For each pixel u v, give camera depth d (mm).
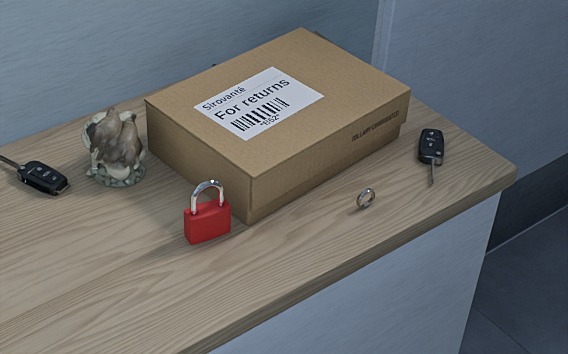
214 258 885
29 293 838
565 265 2012
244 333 868
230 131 929
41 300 832
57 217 920
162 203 944
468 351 1809
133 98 1089
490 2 1486
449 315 1149
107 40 1038
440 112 1572
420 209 955
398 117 1018
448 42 1472
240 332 840
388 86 1007
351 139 969
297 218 935
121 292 844
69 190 953
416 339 1125
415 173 1001
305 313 920
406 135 1055
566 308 1912
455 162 1020
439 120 1082
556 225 2115
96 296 839
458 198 971
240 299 844
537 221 2087
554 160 1966
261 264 881
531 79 1712
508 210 1957
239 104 966
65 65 1020
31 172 954
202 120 942
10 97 997
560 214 2145
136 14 1044
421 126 1070
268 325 887
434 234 1004
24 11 950
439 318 1134
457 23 1459
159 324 816
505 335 1846
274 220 931
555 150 1946
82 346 793
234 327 829
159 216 928
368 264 947
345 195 967
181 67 1133
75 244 891
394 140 1047
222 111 955
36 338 798
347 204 956
